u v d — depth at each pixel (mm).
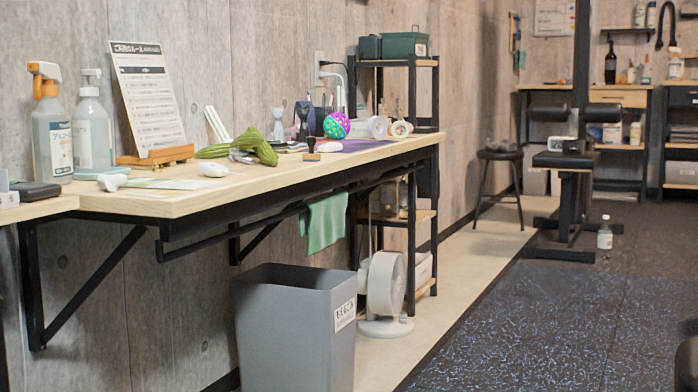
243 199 1401
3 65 1305
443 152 3857
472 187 4465
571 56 5436
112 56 1505
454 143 4041
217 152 1738
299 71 2340
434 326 2598
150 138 1564
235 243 2010
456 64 3986
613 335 2495
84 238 1517
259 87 2122
